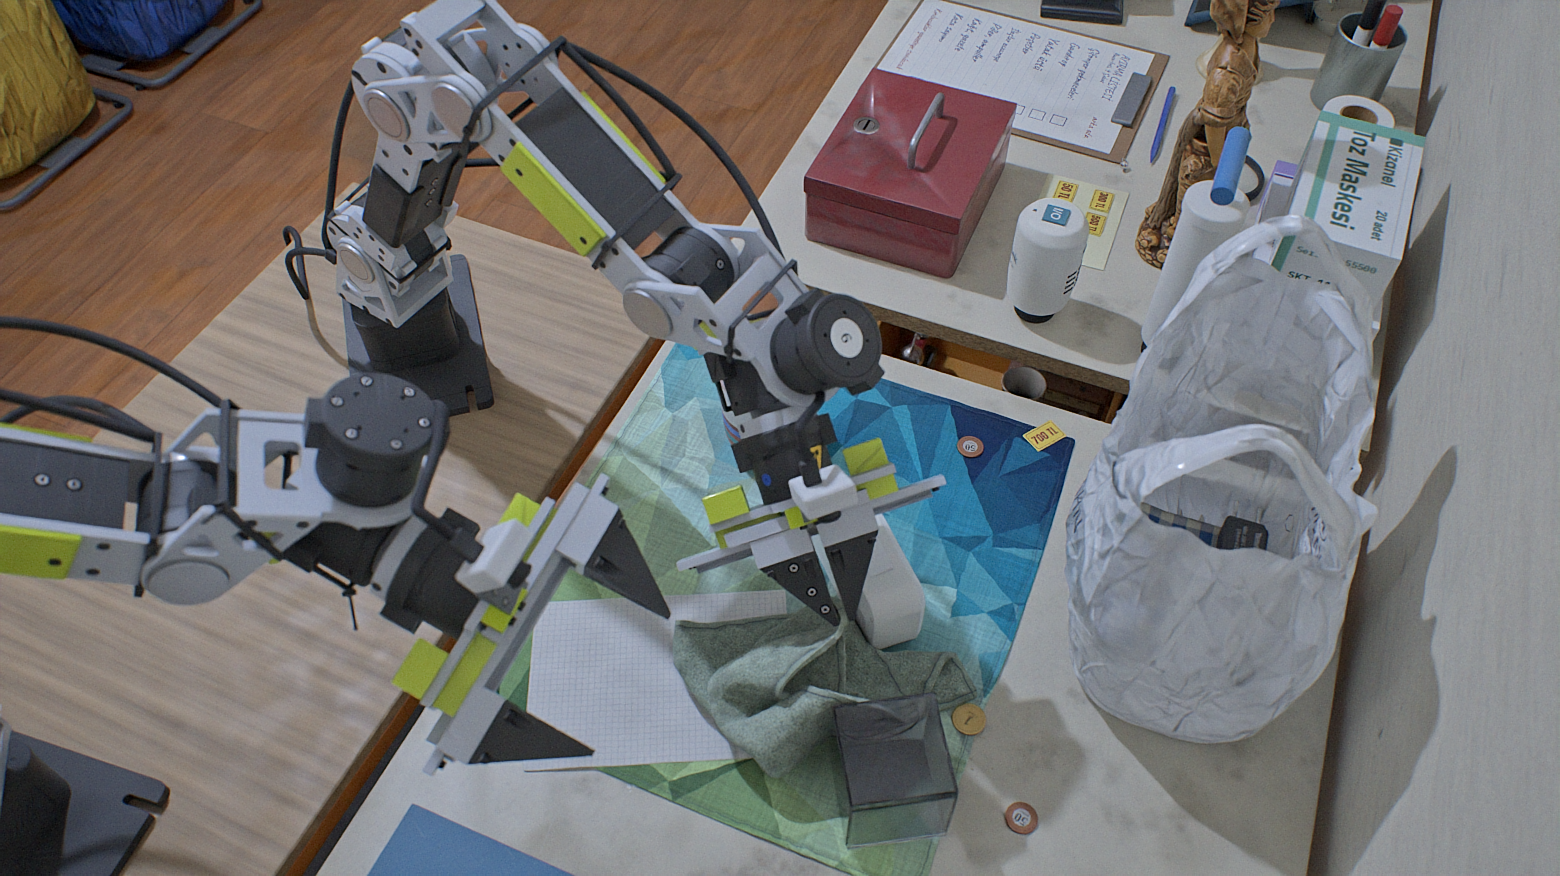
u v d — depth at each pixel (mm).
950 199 1196
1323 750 926
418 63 822
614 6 2908
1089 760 921
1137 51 1493
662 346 1188
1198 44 1511
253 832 880
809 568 868
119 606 999
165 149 2568
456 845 874
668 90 2698
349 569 704
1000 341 1194
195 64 2760
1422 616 852
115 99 2639
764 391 847
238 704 944
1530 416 767
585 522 730
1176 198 1239
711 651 948
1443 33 1515
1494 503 781
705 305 790
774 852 877
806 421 784
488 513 1058
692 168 2529
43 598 1003
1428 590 857
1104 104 1426
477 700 691
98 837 867
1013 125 1400
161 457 666
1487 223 1019
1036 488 1080
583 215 805
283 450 705
